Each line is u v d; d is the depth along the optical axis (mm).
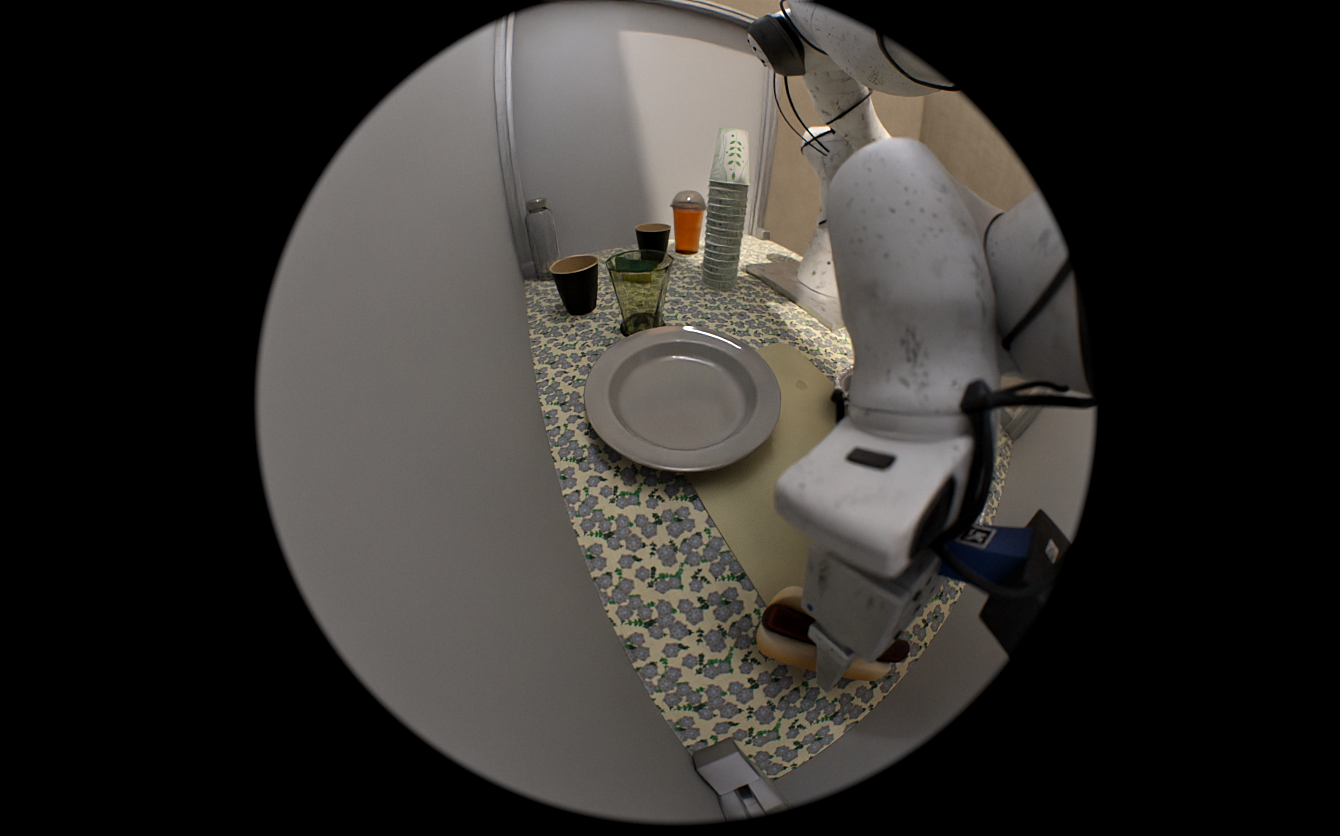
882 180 71
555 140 451
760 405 312
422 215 72
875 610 80
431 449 64
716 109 523
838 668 100
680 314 496
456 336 108
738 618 194
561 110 394
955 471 65
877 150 68
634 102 445
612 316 489
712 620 194
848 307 110
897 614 70
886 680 126
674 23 257
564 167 517
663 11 214
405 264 61
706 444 300
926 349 79
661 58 353
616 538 243
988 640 66
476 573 60
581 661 91
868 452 94
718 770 77
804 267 579
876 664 118
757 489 276
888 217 74
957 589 169
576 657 89
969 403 65
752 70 426
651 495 274
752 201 813
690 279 600
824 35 58
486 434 118
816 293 559
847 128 263
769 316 506
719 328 469
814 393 369
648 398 343
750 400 331
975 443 63
